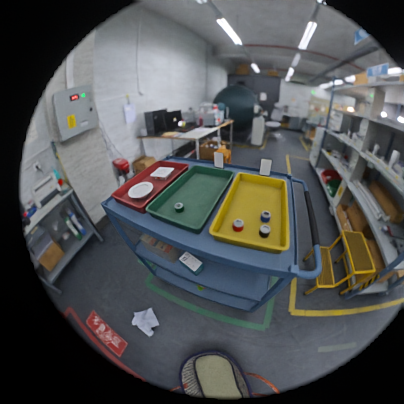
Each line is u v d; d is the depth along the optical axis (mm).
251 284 602
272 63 4738
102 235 1261
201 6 1121
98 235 1133
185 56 2397
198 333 668
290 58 2971
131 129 1891
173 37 1782
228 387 313
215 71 3971
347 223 1213
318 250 366
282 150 3737
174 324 701
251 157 3183
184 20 1533
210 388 300
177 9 1100
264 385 311
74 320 393
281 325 708
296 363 423
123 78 1365
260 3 1002
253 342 618
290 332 649
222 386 320
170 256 629
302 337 594
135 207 471
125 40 1002
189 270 645
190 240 409
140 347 478
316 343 521
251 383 337
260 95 5111
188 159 876
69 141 785
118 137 1694
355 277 810
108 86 1202
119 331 526
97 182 1234
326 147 2416
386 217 794
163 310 779
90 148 1057
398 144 814
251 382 344
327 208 1792
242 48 2318
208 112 2342
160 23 1302
